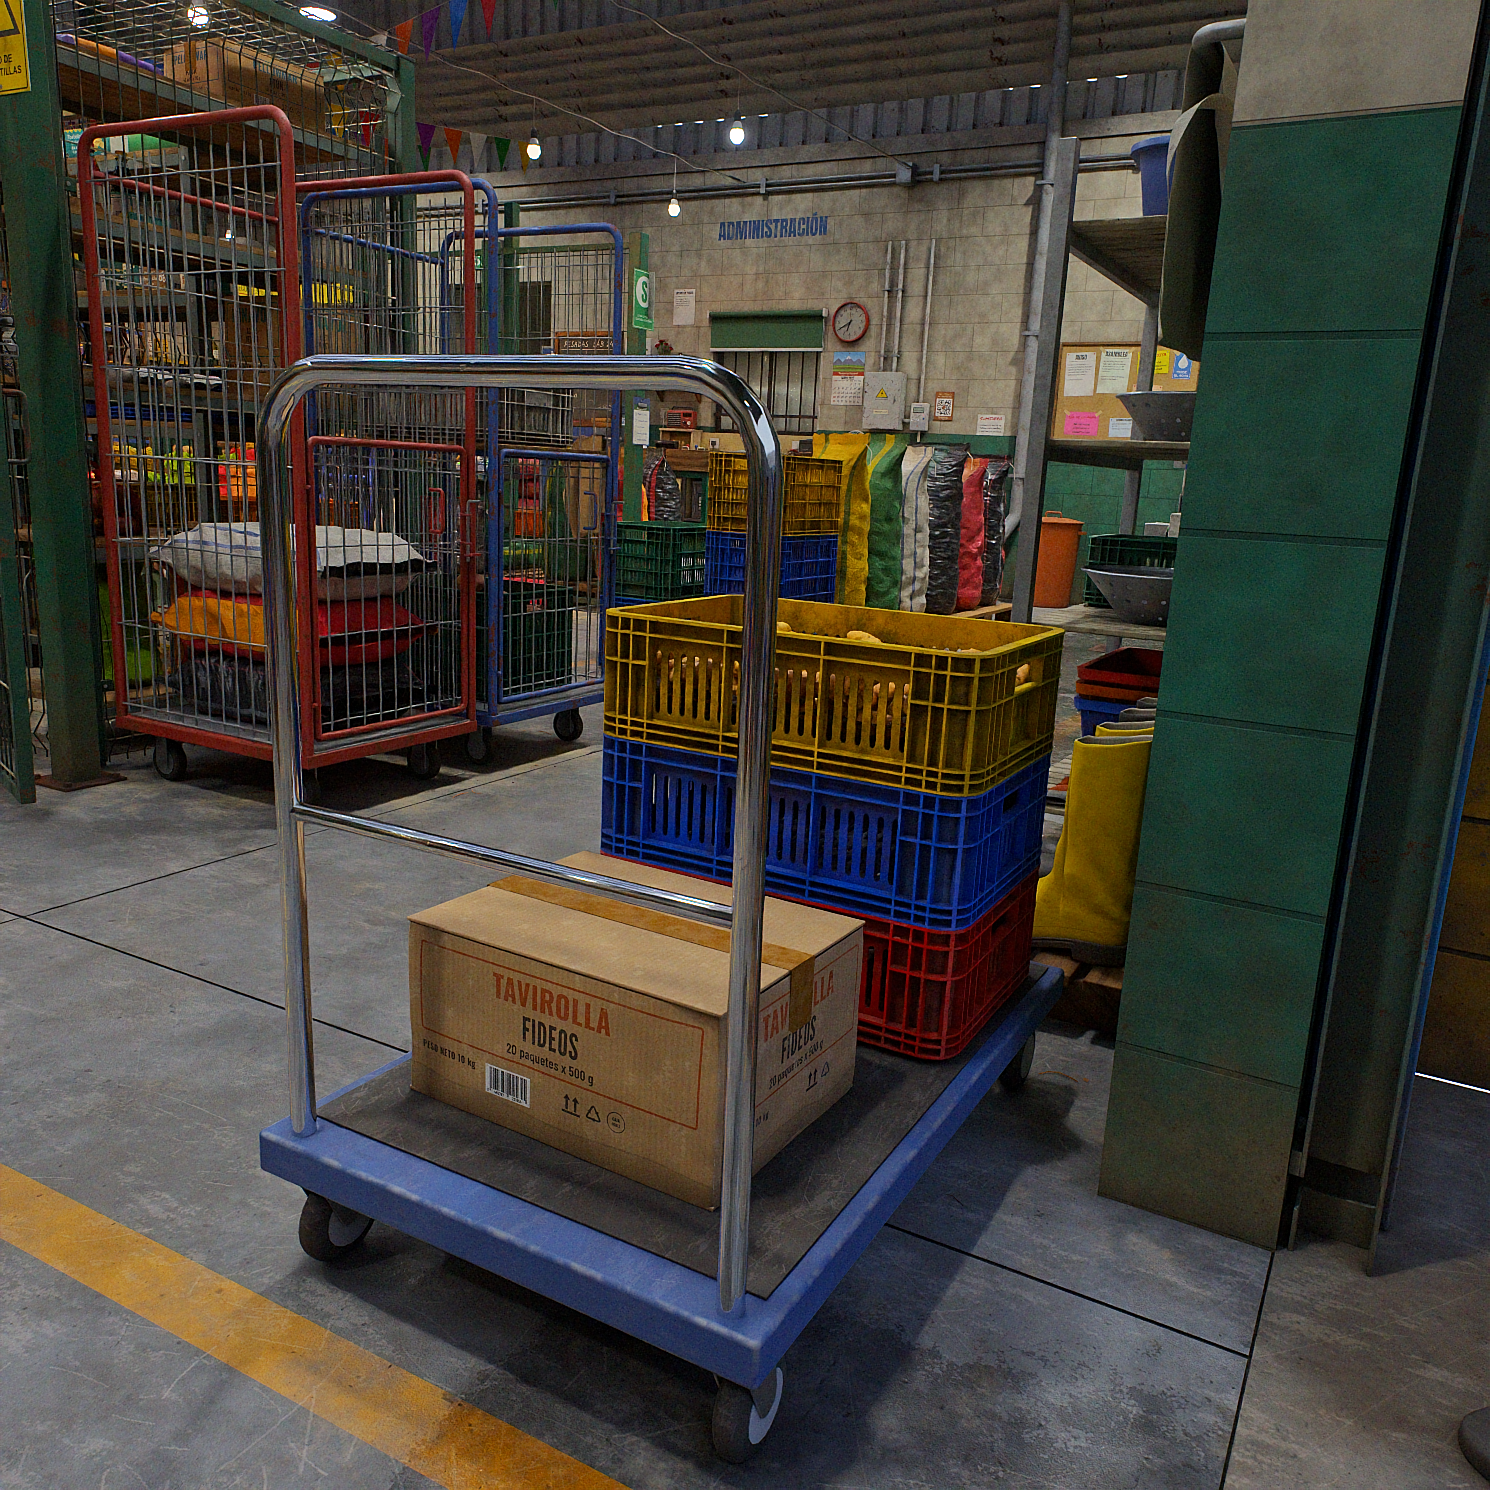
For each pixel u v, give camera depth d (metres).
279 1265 1.290
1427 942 1.278
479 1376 1.148
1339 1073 1.393
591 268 10.594
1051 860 2.318
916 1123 1.311
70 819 2.752
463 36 10.956
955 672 1.334
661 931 1.272
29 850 2.534
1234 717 1.323
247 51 3.404
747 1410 1.031
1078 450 2.743
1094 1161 1.566
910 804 1.397
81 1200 1.385
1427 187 1.163
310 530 2.666
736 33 9.697
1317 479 1.247
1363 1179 1.435
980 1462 1.079
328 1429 1.080
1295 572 1.270
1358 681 1.259
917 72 9.098
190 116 2.586
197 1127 1.541
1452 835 1.344
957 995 1.438
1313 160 1.203
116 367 2.844
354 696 2.944
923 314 9.240
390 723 2.955
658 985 1.141
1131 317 8.531
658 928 1.280
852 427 9.667
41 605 2.943
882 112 9.278
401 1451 1.060
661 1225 1.108
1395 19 1.154
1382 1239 1.434
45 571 2.913
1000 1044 1.508
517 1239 1.085
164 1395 1.110
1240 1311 1.296
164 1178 1.432
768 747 0.890
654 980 1.152
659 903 0.956
